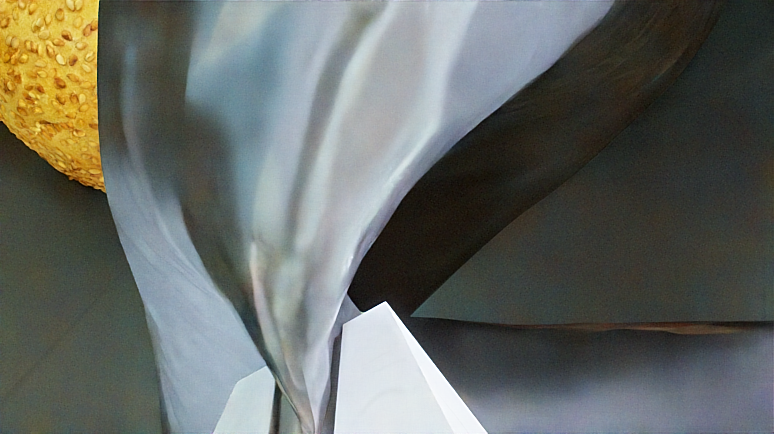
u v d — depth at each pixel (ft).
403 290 0.711
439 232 0.689
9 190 1.195
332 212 0.402
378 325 0.431
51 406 1.014
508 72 0.441
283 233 0.402
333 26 0.413
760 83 1.319
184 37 0.443
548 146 0.659
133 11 0.470
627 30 0.556
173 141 0.440
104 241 1.200
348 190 0.404
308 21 0.415
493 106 0.443
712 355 0.531
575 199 1.299
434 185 0.655
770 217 1.052
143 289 0.590
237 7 0.429
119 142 0.488
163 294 0.575
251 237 0.408
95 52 1.084
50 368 1.048
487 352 0.558
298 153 0.405
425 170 0.433
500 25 0.432
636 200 1.243
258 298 0.405
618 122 0.669
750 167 1.163
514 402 0.536
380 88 0.409
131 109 0.468
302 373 0.399
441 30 0.418
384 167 0.410
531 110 0.598
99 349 1.083
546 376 0.544
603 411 0.525
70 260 1.162
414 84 0.413
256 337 0.412
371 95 0.408
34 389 1.024
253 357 0.573
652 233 1.165
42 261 1.146
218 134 0.423
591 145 0.679
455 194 0.669
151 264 0.555
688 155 1.276
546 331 0.570
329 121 0.405
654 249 1.135
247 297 0.410
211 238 0.425
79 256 1.171
